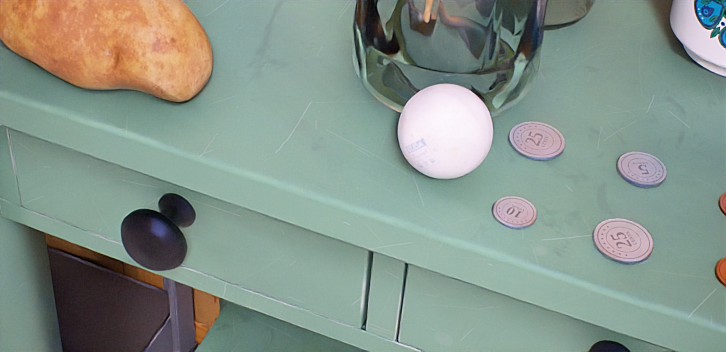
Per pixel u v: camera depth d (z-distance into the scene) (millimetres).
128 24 464
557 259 437
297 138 482
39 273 688
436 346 543
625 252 439
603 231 447
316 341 1113
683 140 495
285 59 523
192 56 474
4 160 592
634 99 515
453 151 443
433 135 442
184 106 494
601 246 441
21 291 673
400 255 458
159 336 1244
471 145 444
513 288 445
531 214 453
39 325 708
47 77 504
